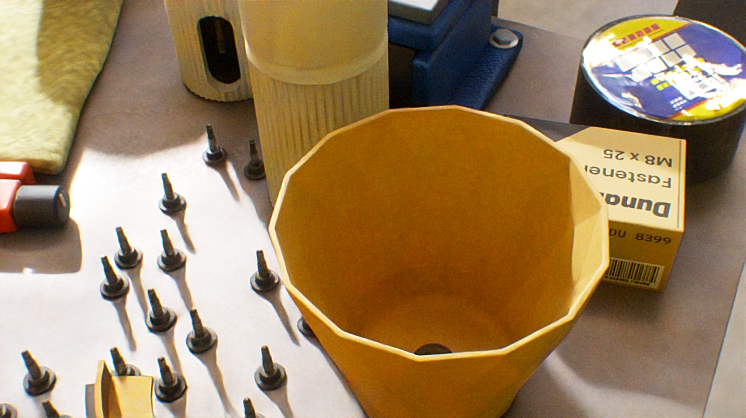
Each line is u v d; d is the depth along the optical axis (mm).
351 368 407
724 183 599
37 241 576
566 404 490
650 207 512
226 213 589
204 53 643
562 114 648
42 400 498
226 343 521
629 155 540
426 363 364
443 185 489
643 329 522
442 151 479
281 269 395
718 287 541
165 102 664
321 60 476
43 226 584
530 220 473
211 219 586
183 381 502
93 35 700
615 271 535
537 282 475
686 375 501
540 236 469
